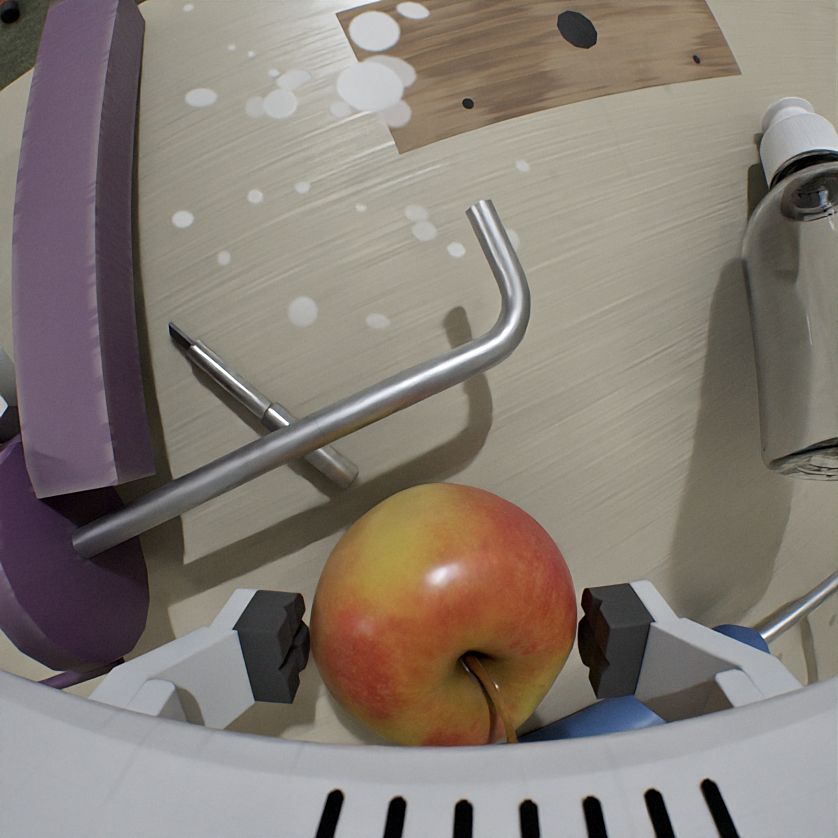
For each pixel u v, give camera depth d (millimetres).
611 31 119
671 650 70
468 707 80
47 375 78
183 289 110
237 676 77
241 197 110
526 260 125
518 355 128
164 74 100
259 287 114
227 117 106
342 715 134
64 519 84
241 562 122
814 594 137
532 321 127
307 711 131
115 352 86
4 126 92
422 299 121
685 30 123
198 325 112
